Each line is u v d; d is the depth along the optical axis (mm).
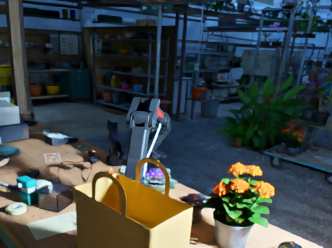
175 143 4528
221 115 6624
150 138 1286
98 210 683
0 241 1479
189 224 675
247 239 899
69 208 1076
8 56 6752
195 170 3563
